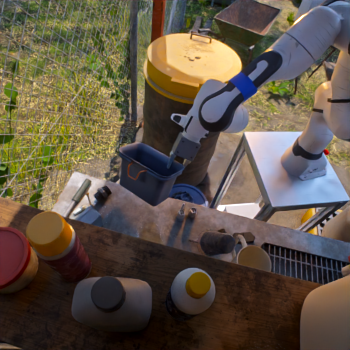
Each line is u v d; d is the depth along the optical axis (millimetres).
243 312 501
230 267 554
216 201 1719
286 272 867
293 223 1998
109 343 443
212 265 552
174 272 534
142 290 335
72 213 910
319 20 563
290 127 2699
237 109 684
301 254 909
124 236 568
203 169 1968
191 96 1328
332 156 2517
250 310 504
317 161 1055
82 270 467
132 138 2337
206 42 1506
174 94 1340
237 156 1332
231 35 2987
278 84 3175
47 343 430
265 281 543
